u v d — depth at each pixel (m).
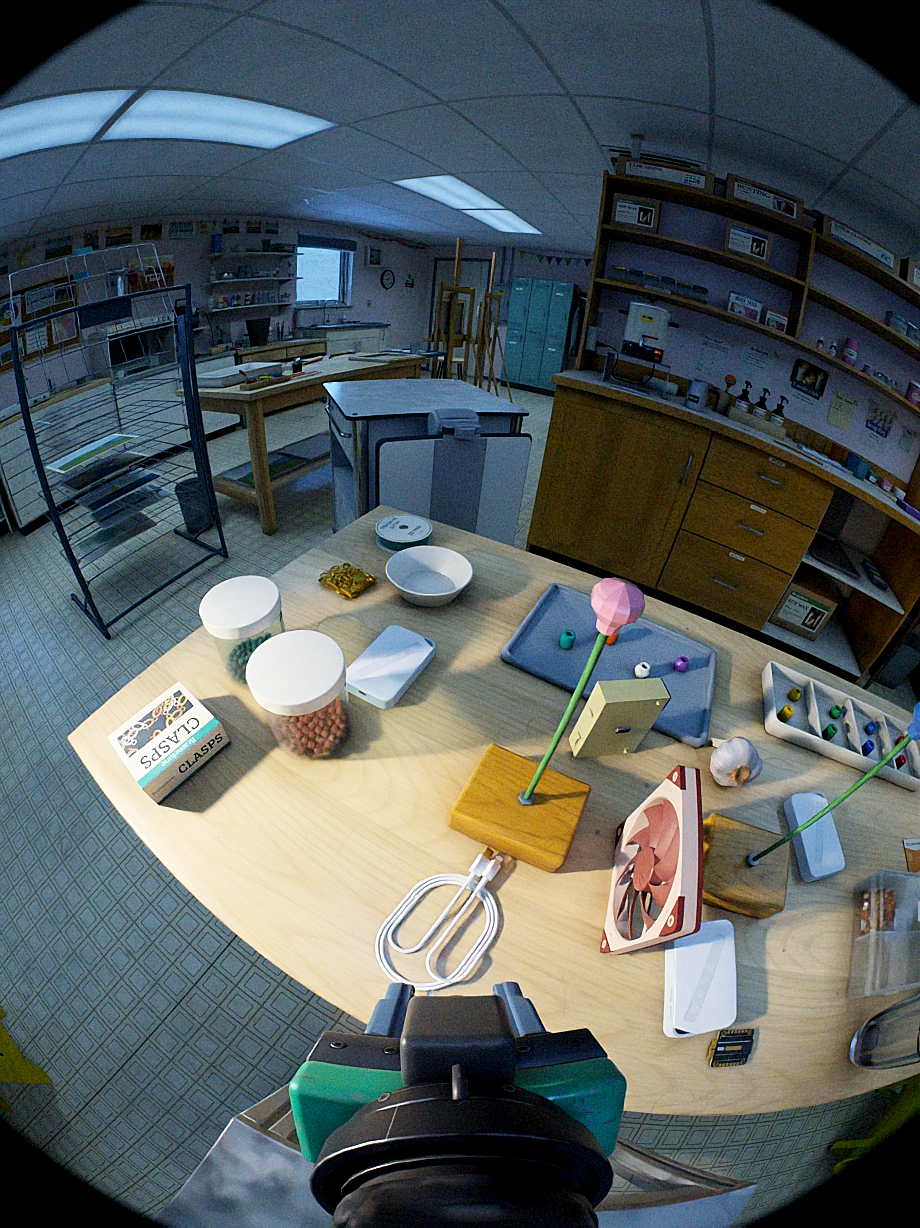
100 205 1.214
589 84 0.643
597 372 1.800
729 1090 0.117
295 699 0.306
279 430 3.499
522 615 0.556
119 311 0.882
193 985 0.576
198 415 1.402
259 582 0.412
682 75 0.392
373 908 0.268
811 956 0.200
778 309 1.228
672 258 1.345
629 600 0.176
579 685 0.224
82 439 2.076
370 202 2.777
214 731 0.341
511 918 0.269
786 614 1.593
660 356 1.373
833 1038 0.116
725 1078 0.129
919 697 1.431
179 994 0.544
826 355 1.094
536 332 5.211
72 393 1.838
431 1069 0.053
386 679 0.433
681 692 0.461
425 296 5.858
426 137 1.372
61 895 0.616
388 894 0.279
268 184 1.924
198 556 1.862
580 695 0.228
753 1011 0.175
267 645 0.346
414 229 4.062
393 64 0.602
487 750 0.357
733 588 1.546
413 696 0.438
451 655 0.489
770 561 1.433
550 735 0.412
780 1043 0.139
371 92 0.825
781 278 1.033
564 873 0.300
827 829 0.294
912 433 1.106
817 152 0.442
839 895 0.242
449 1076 0.052
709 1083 0.130
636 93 0.619
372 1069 0.058
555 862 0.282
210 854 0.278
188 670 0.428
